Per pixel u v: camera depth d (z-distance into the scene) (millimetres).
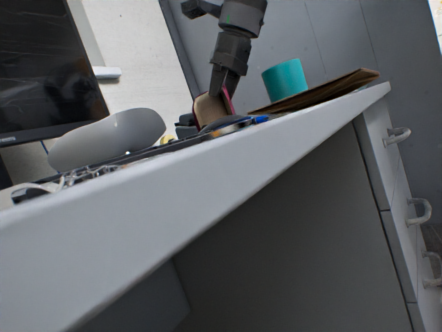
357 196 518
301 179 562
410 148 1000
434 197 1002
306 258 600
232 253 694
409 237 614
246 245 668
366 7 959
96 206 62
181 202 82
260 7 597
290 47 1117
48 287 52
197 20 1291
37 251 51
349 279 566
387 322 551
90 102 672
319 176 543
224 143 105
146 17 1217
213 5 635
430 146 969
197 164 90
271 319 688
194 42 1329
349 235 544
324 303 607
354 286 565
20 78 564
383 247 519
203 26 1284
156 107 1153
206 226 88
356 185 514
